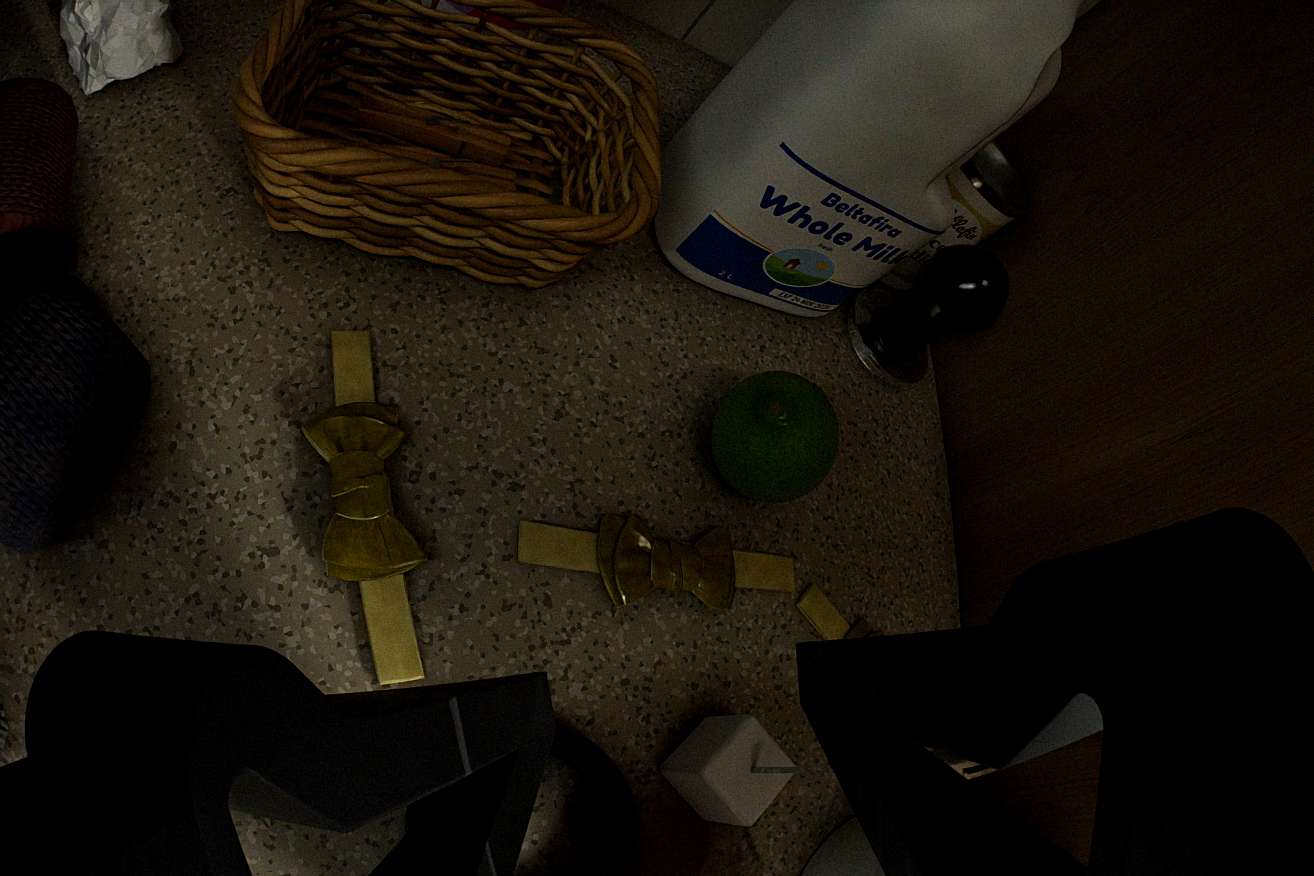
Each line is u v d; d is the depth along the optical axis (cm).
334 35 24.5
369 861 17.4
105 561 16.3
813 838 26.0
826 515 33.4
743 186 28.7
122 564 16.7
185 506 18.6
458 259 26.1
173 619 17.1
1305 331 21.4
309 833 16.8
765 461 26.9
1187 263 28.1
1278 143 23.1
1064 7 20.4
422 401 24.8
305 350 23.0
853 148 25.6
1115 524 29.3
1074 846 24.6
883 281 42.5
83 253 18.7
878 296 41.1
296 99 23.4
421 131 27.3
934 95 22.8
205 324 21.0
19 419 12.3
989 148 39.5
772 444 26.6
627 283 32.3
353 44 25.8
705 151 30.5
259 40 18.5
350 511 21.0
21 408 12.4
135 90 21.5
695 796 22.9
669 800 23.7
